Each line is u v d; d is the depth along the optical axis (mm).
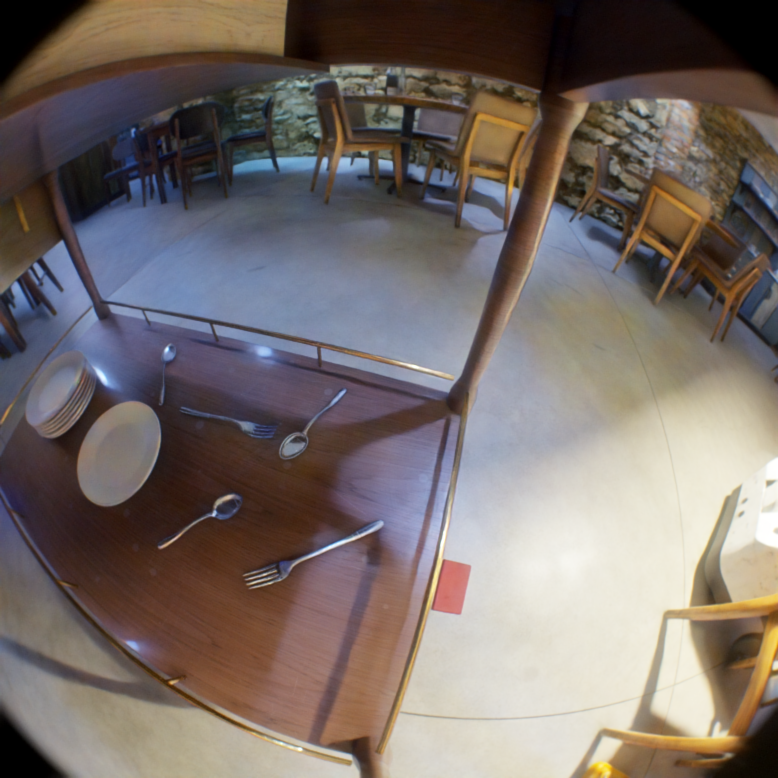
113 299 1034
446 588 428
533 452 746
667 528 606
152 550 268
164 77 59
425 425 413
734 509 525
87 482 283
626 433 807
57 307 1013
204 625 231
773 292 1480
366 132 1625
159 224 1601
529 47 99
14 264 233
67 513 258
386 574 295
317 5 91
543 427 796
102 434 335
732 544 409
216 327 933
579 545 594
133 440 342
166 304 1006
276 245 1307
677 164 1557
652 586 506
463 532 614
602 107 1575
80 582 209
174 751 206
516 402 841
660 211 1139
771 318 1696
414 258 1291
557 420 815
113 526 271
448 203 1905
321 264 1203
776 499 327
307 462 367
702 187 1598
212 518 308
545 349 1000
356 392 437
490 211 1920
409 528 328
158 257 1265
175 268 1181
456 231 1558
